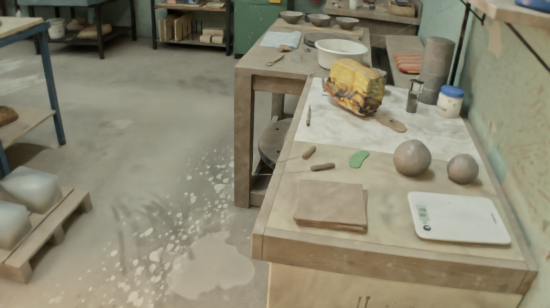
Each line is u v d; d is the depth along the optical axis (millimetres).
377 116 1385
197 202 2185
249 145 1977
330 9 2697
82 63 4064
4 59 4154
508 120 1055
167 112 3124
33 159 2439
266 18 4066
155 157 2552
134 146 2654
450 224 872
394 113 1416
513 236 867
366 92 1307
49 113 2444
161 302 1593
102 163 2454
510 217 931
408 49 2300
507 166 1025
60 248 1798
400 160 1045
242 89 1842
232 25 4698
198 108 3212
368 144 1209
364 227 870
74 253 1781
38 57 4223
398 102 1506
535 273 777
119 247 1845
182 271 1751
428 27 2336
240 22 4133
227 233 1987
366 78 1294
